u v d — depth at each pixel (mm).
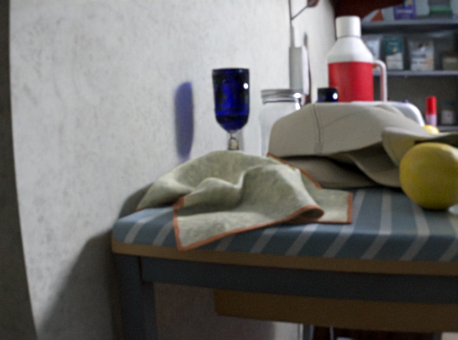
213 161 502
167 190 451
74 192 377
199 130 626
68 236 370
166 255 385
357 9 2146
